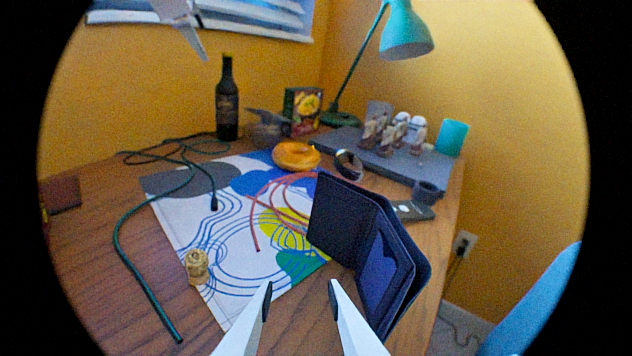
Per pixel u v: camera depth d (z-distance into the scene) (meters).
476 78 0.726
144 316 0.200
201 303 0.224
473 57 0.712
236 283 0.249
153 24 0.452
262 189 0.407
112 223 0.292
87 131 0.422
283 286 0.255
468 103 0.763
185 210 0.339
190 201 0.358
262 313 0.121
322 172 0.274
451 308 1.009
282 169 0.493
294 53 0.852
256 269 0.270
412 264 0.177
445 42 0.743
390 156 0.592
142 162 0.433
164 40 0.484
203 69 0.591
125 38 0.419
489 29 0.660
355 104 0.989
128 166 0.420
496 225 0.822
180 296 0.226
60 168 0.395
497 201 0.799
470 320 0.972
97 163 0.411
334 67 0.989
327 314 0.236
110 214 0.306
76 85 0.375
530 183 0.722
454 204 0.470
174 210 0.335
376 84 0.916
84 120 0.410
